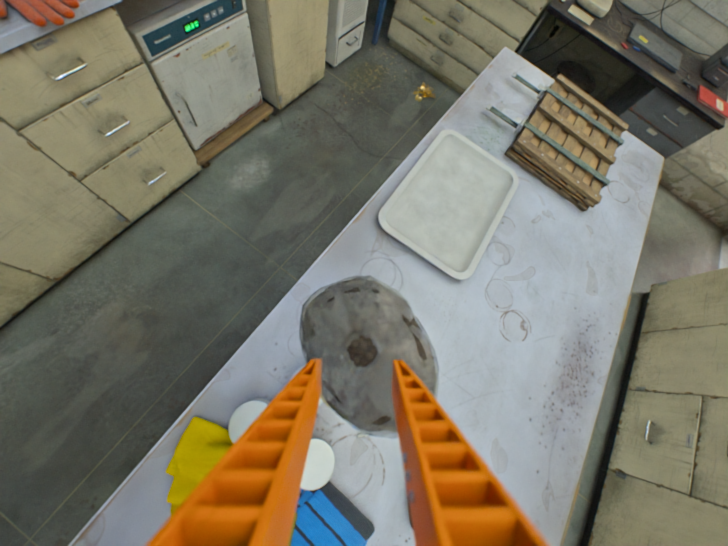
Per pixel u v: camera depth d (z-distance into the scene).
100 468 1.097
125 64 0.922
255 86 1.570
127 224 1.328
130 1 1.011
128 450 1.134
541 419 0.603
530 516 0.535
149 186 1.301
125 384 1.205
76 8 0.731
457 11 1.820
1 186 0.845
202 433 0.465
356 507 0.476
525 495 0.546
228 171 1.638
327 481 0.452
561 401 0.626
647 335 1.676
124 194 1.218
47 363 1.174
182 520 0.056
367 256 0.650
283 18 1.334
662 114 1.620
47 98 0.810
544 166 0.816
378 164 1.870
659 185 2.404
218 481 0.066
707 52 1.727
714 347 1.339
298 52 1.562
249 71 1.470
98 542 0.408
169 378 1.245
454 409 0.575
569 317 0.704
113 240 1.389
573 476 0.576
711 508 1.018
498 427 0.580
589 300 0.734
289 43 1.466
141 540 0.418
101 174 1.081
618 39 1.574
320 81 2.017
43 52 0.744
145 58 1.048
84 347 1.219
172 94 1.205
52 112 0.843
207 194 1.566
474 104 0.902
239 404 0.504
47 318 1.226
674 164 2.247
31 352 1.175
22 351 1.169
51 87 0.803
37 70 0.756
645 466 1.276
